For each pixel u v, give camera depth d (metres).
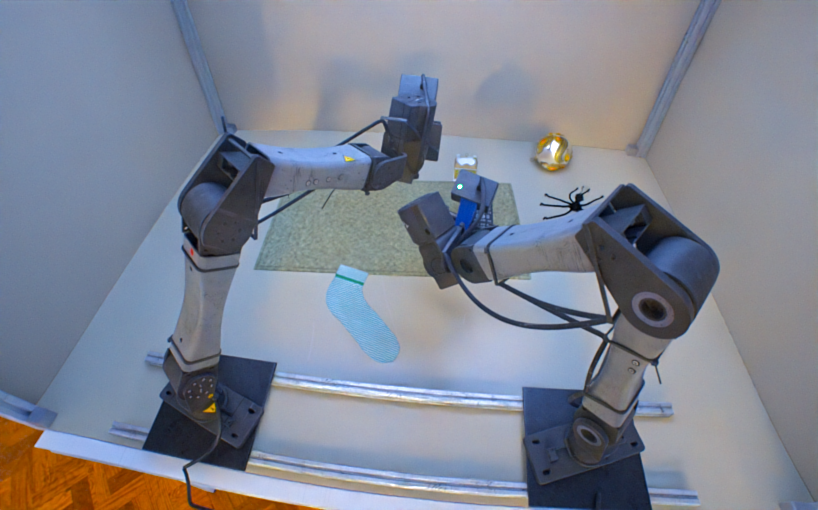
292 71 1.082
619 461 0.556
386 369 0.703
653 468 0.567
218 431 0.570
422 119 0.597
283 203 0.998
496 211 0.961
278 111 1.188
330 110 1.169
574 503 0.522
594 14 0.868
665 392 0.649
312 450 0.609
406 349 0.729
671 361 0.688
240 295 0.816
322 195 1.014
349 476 0.565
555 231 0.383
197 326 0.486
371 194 1.011
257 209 0.446
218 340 0.522
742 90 0.714
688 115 0.896
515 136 1.162
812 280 0.553
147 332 0.756
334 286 0.825
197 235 0.420
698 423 0.608
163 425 0.606
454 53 0.995
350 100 1.137
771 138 0.642
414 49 1.000
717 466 0.562
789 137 0.605
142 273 0.860
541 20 0.899
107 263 0.814
